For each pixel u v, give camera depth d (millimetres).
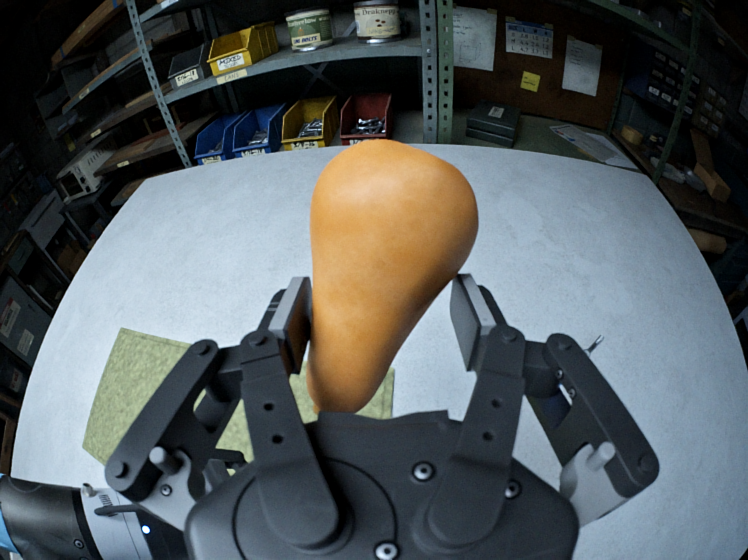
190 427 64
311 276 507
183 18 751
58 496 64
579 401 59
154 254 602
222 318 468
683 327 331
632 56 620
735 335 261
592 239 499
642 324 362
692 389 252
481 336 91
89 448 293
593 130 991
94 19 449
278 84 1103
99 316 495
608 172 660
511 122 826
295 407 59
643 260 447
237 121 955
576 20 624
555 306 418
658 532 127
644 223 515
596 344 352
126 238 672
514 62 873
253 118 999
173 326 464
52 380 380
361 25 612
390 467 51
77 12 495
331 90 1125
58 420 318
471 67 938
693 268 405
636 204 563
